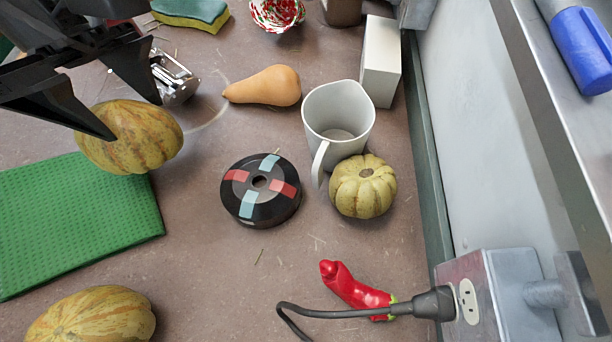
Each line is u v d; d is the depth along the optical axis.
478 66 0.333
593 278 0.102
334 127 0.501
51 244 0.344
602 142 0.132
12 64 0.255
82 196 0.373
